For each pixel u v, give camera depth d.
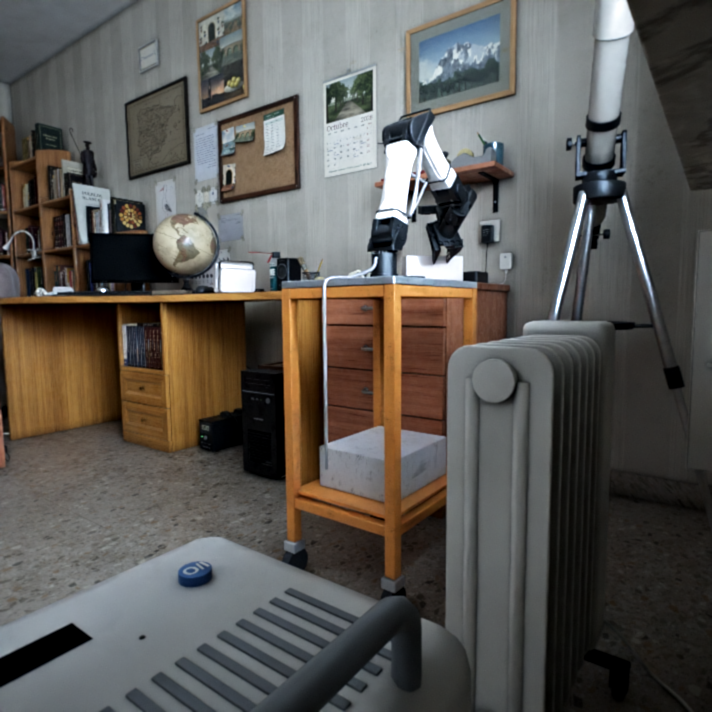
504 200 1.938
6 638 0.253
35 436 2.657
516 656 0.611
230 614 0.272
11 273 3.494
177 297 2.156
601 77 1.256
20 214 3.979
